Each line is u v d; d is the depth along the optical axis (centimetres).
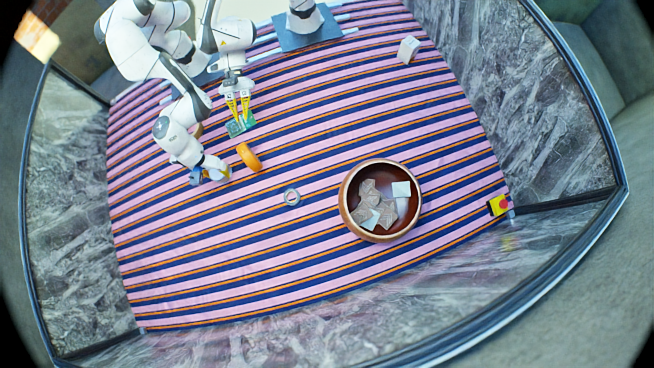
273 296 82.1
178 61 86.5
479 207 87.4
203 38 53.3
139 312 79.0
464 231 85.7
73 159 68.0
